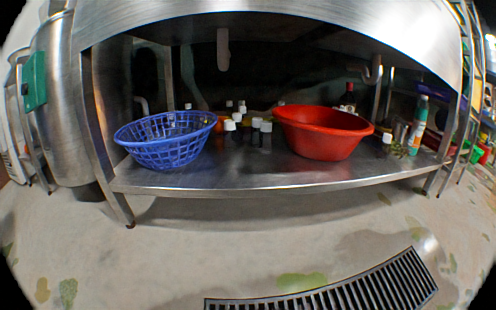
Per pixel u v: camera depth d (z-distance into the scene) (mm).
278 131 644
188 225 431
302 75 800
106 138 426
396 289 187
